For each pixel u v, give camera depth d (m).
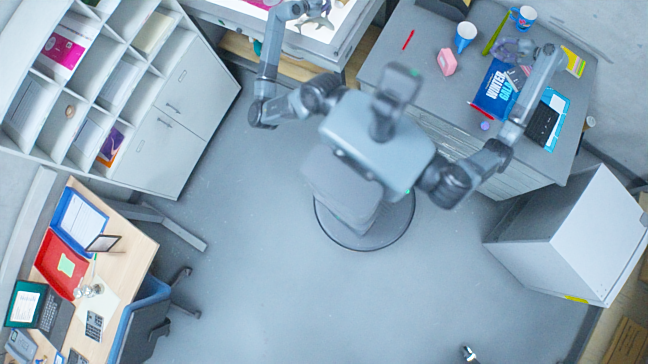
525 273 1.770
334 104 0.947
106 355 1.424
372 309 2.064
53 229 1.512
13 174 1.271
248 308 2.133
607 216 1.221
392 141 0.872
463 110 1.362
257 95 1.270
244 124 2.368
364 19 1.454
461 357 1.949
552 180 1.288
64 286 1.508
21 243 1.404
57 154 1.187
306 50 1.446
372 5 1.453
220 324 2.129
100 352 1.430
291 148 2.303
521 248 1.543
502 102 1.352
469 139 1.442
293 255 2.172
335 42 1.428
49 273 1.531
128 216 1.868
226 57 2.256
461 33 1.397
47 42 1.096
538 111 1.262
